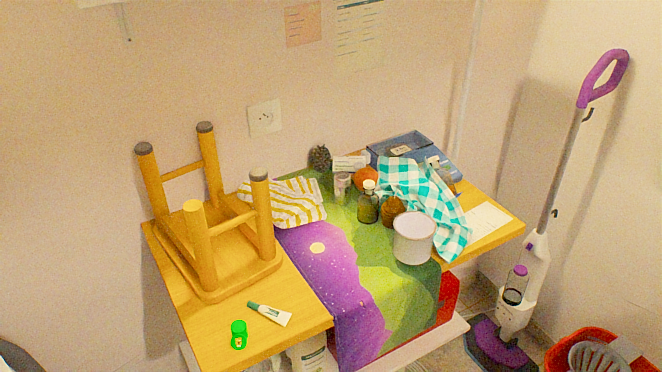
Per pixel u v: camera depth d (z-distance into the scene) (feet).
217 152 3.827
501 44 4.808
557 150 5.194
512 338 6.378
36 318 3.791
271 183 4.056
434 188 3.802
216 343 2.940
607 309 5.274
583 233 5.236
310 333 3.047
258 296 3.217
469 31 4.502
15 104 2.948
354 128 4.415
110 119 3.278
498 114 5.366
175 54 3.269
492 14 4.536
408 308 3.452
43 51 2.876
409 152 4.194
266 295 3.223
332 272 3.372
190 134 3.630
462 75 4.760
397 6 3.960
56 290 3.750
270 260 3.380
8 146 3.050
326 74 3.958
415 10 4.071
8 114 2.957
